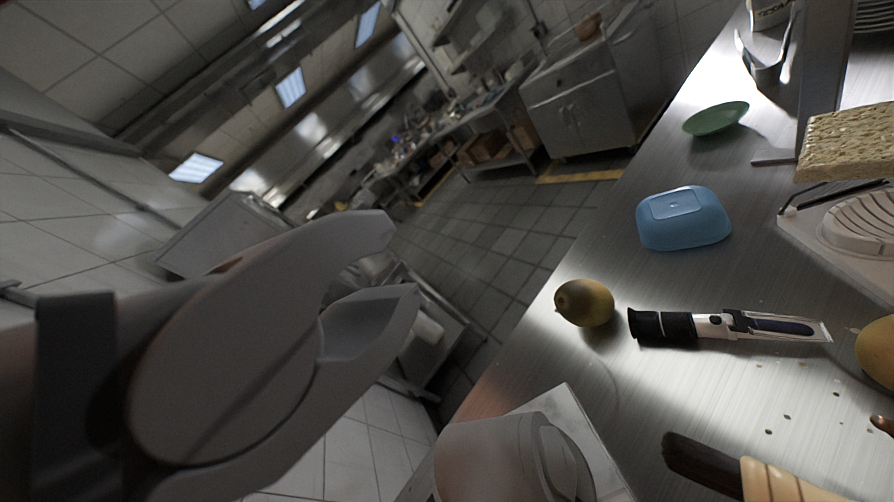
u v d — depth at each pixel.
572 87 1.663
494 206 2.721
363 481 0.731
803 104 0.275
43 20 1.522
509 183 2.852
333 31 3.583
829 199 0.256
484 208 2.852
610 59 1.397
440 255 2.801
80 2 1.587
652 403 0.257
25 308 0.509
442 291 2.288
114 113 2.359
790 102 0.372
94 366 0.054
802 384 0.206
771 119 0.374
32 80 1.703
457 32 2.557
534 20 1.974
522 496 0.172
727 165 0.371
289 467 0.076
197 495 0.059
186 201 1.507
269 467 0.072
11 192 0.712
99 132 1.459
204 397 0.063
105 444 0.051
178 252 0.837
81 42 1.749
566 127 1.866
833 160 0.180
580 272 0.417
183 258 0.845
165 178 1.575
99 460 0.050
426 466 0.371
